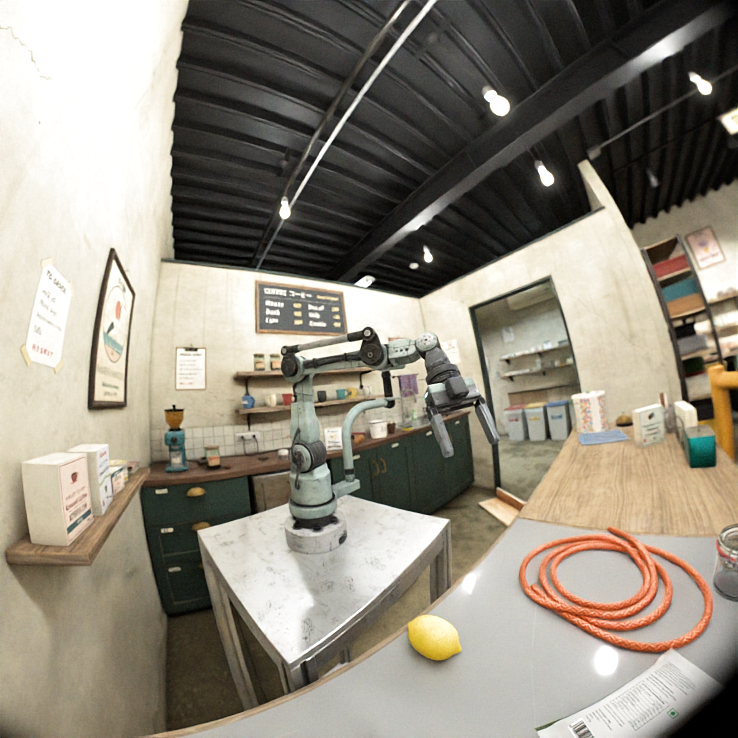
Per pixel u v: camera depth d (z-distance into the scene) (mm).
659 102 630
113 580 441
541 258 1814
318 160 1497
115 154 537
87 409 540
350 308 2524
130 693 221
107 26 232
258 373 1665
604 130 1036
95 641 234
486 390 2290
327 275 3338
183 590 870
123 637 347
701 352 761
